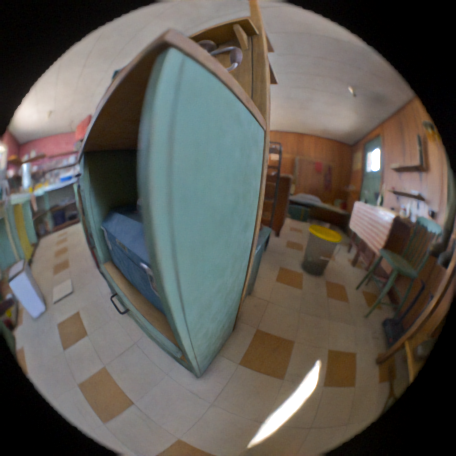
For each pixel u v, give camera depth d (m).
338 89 0.558
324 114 1.269
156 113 0.067
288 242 1.658
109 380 0.226
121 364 0.330
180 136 0.094
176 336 0.185
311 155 2.525
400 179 0.520
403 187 0.491
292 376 0.347
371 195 1.275
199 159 0.123
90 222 0.371
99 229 0.413
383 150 0.726
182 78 0.064
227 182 0.184
